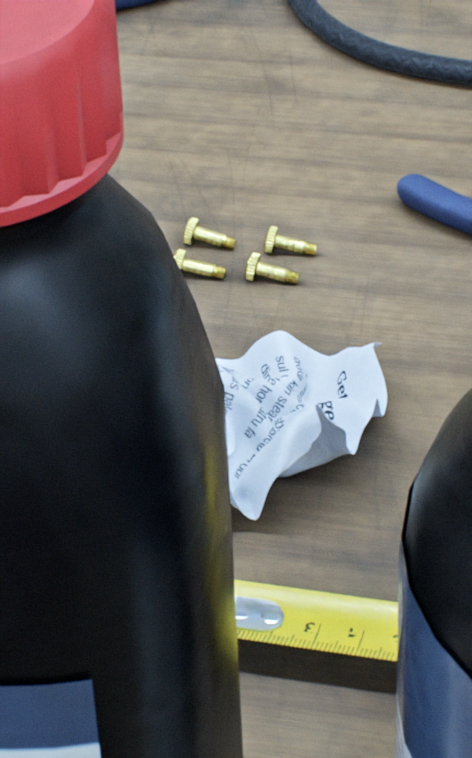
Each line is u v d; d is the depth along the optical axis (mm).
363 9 730
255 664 496
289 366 564
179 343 294
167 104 687
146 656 302
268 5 734
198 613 309
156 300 287
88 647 297
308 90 691
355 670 493
